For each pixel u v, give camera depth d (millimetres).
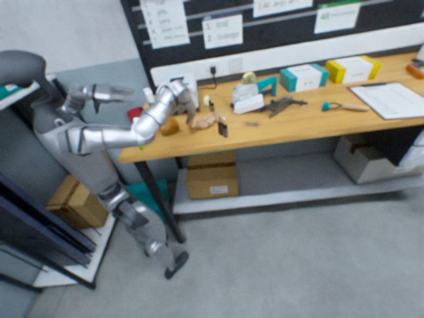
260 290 1139
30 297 1261
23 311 1210
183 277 1252
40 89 1273
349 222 1361
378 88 900
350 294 1065
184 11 986
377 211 1391
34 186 1377
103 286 1282
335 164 1479
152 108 583
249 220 1484
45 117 564
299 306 1058
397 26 1094
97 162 663
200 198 1410
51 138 549
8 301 1139
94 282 1310
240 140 765
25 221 947
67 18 1027
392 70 1031
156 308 1148
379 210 1394
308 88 1002
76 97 750
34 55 502
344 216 1399
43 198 1433
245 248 1332
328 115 805
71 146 533
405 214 1346
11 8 993
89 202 1413
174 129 846
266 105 881
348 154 1351
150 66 1160
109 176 728
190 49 1102
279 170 1516
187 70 1151
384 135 965
